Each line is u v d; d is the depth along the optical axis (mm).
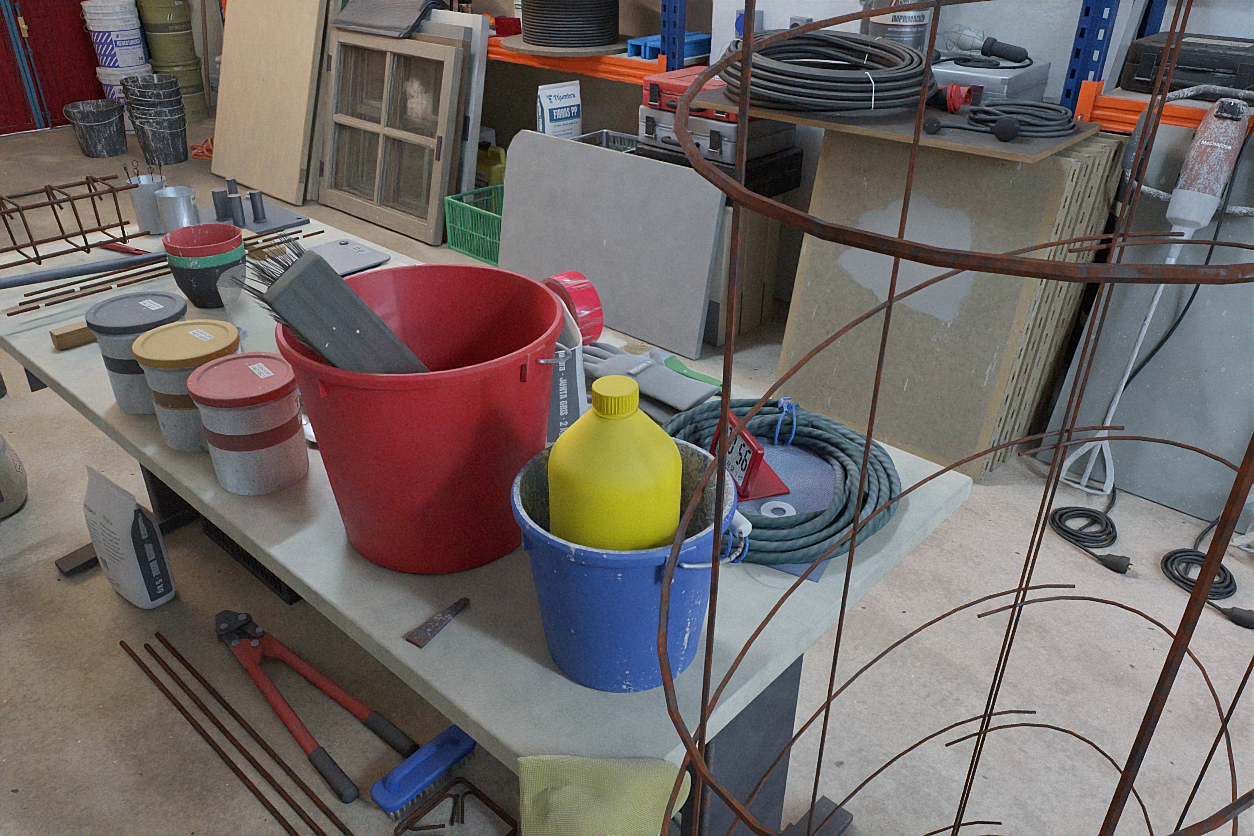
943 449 2514
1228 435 2300
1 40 5539
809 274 2675
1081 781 1659
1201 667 921
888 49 2615
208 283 1640
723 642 954
